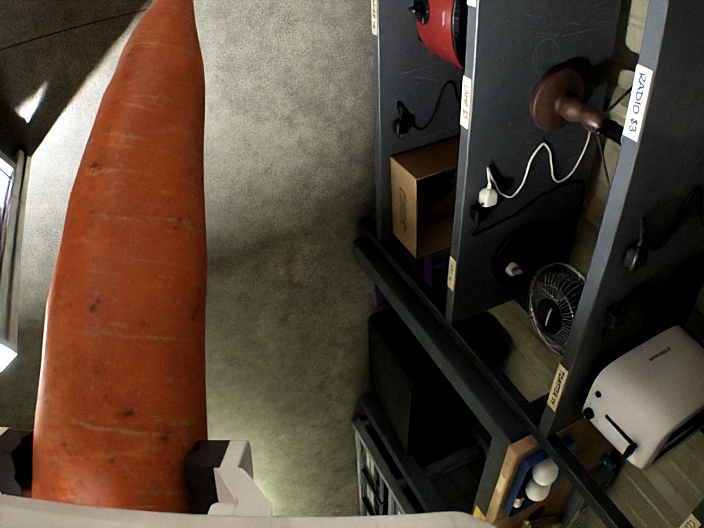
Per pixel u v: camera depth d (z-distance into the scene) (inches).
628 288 34.85
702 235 36.15
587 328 35.22
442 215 66.23
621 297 35.05
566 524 63.20
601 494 38.81
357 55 55.93
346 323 78.35
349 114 59.60
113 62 45.73
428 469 84.98
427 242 62.55
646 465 36.76
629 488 60.14
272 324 72.28
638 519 59.28
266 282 67.87
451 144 59.16
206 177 56.46
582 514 61.95
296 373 79.84
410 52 52.09
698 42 24.40
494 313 77.65
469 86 39.05
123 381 5.27
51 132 46.53
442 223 65.12
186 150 6.25
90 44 43.87
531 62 39.86
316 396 84.94
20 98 43.45
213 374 72.79
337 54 54.93
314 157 60.82
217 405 76.56
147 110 6.02
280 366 77.53
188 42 6.60
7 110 43.43
